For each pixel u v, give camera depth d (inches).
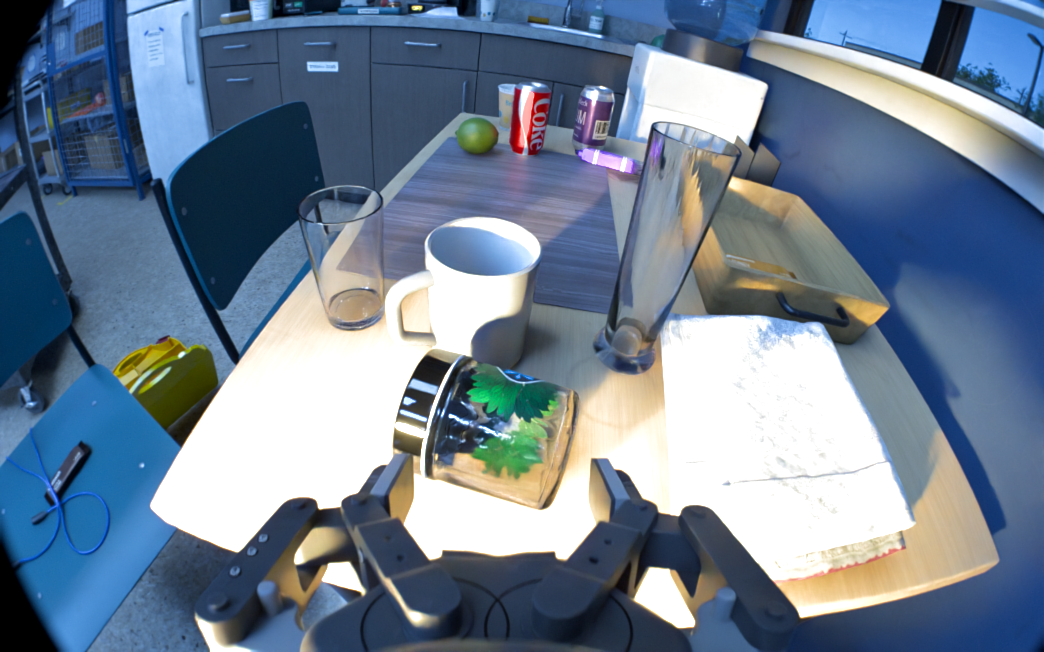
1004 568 10.18
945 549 9.49
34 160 58.86
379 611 3.02
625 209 23.82
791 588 8.75
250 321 50.63
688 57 36.50
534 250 11.93
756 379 11.75
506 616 3.15
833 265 19.67
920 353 19.00
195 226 18.69
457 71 58.28
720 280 15.77
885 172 22.84
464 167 24.91
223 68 55.87
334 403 11.06
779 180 37.22
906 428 13.65
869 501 8.72
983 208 14.93
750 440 9.98
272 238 27.58
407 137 65.30
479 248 13.08
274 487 8.83
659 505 10.33
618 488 5.62
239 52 54.38
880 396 14.91
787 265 21.75
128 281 51.26
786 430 10.38
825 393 11.53
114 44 47.49
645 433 12.07
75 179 67.29
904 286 20.84
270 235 27.28
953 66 19.05
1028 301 12.06
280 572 3.37
